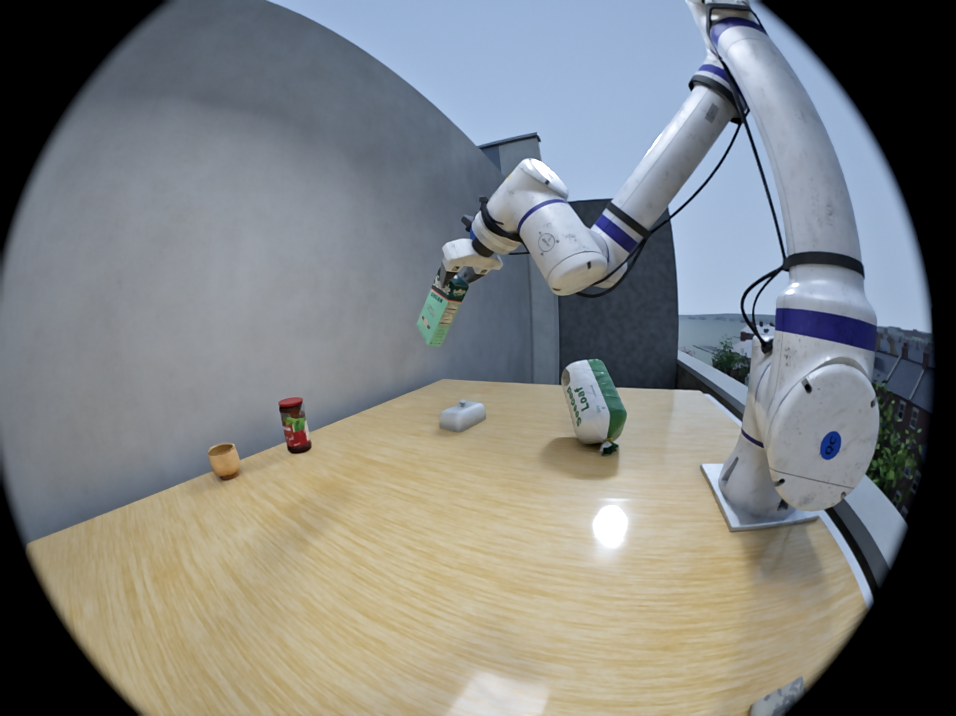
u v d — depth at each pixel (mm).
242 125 517
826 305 106
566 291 417
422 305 1505
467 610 255
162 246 425
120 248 309
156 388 455
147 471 405
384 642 205
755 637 86
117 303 333
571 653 178
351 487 532
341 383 1054
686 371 2635
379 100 1017
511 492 504
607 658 159
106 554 137
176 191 414
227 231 597
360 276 1108
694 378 2337
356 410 1125
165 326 473
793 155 90
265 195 681
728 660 84
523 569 315
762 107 93
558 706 118
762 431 209
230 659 122
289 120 662
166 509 335
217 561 265
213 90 358
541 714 113
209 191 508
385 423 913
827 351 111
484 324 2229
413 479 568
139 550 200
